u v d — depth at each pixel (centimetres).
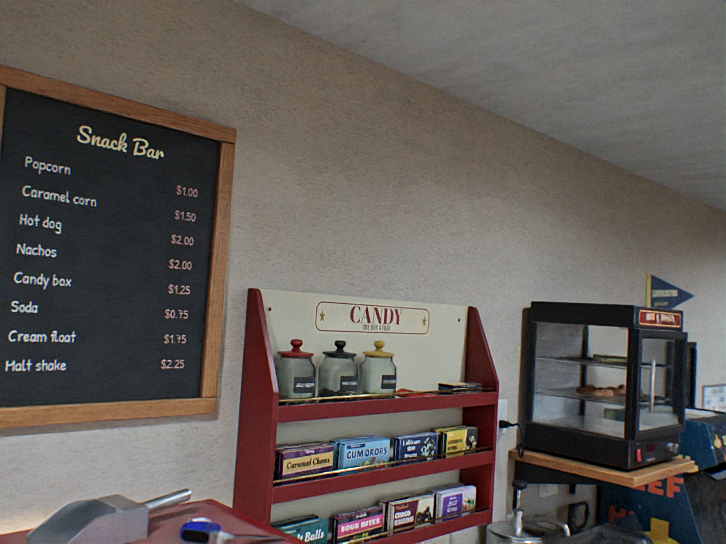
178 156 139.1
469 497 193.4
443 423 199.3
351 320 173.3
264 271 155.7
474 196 211.6
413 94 191.6
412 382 189.8
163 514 121.8
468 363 205.8
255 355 147.6
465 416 204.9
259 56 154.7
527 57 171.5
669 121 216.6
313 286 165.9
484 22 152.8
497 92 199.5
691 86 184.4
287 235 160.3
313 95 165.9
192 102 142.8
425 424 193.7
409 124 190.5
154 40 136.8
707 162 265.6
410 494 182.7
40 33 121.5
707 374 351.7
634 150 254.7
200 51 144.1
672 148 248.5
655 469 207.4
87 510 111.3
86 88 124.9
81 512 110.5
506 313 223.8
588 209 262.9
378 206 181.8
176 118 137.5
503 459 222.6
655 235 306.5
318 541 154.3
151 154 135.0
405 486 187.7
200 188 142.7
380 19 154.8
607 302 273.9
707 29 149.1
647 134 232.6
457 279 205.6
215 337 143.9
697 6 138.9
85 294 125.8
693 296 337.5
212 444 146.1
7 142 116.5
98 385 127.5
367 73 178.9
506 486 223.8
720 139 233.0
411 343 189.5
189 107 142.3
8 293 116.6
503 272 222.6
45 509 122.0
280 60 158.9
